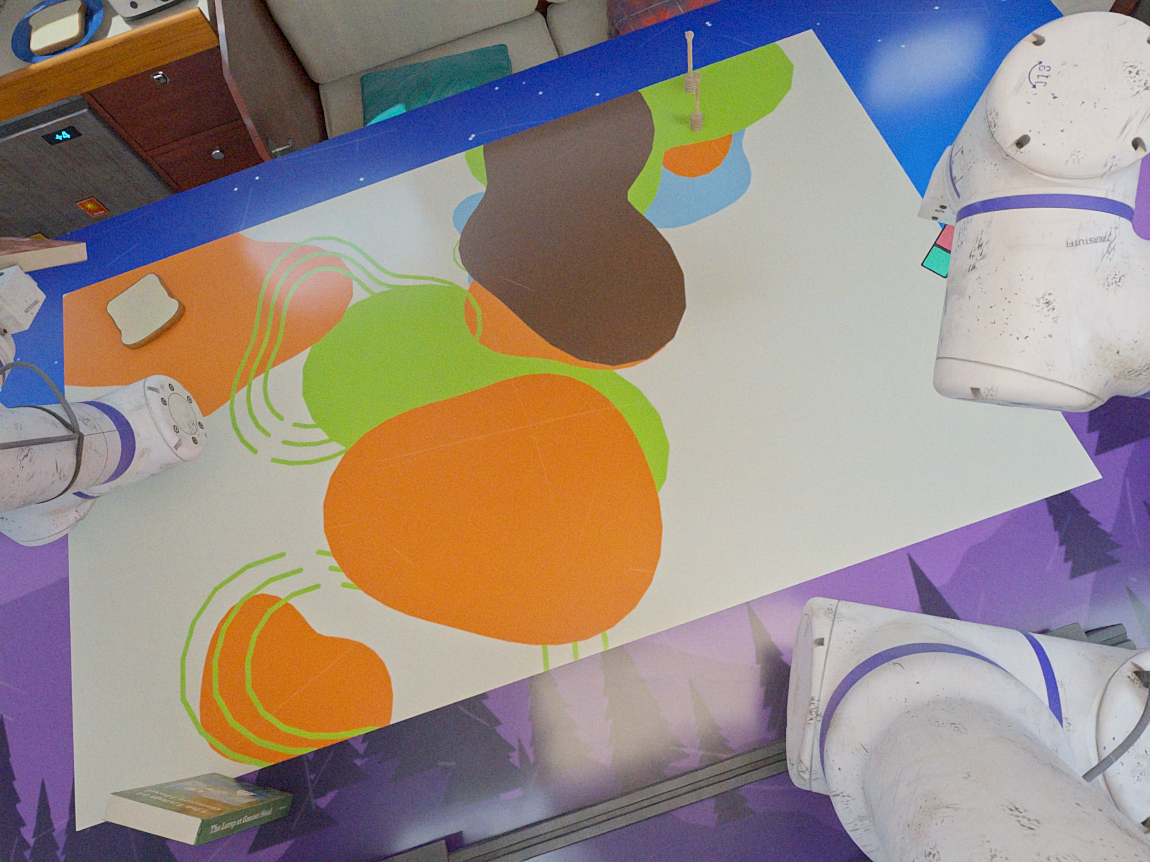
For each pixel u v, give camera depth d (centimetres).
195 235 123.2
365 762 87.9
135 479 78.4
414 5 174.4
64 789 91.8
